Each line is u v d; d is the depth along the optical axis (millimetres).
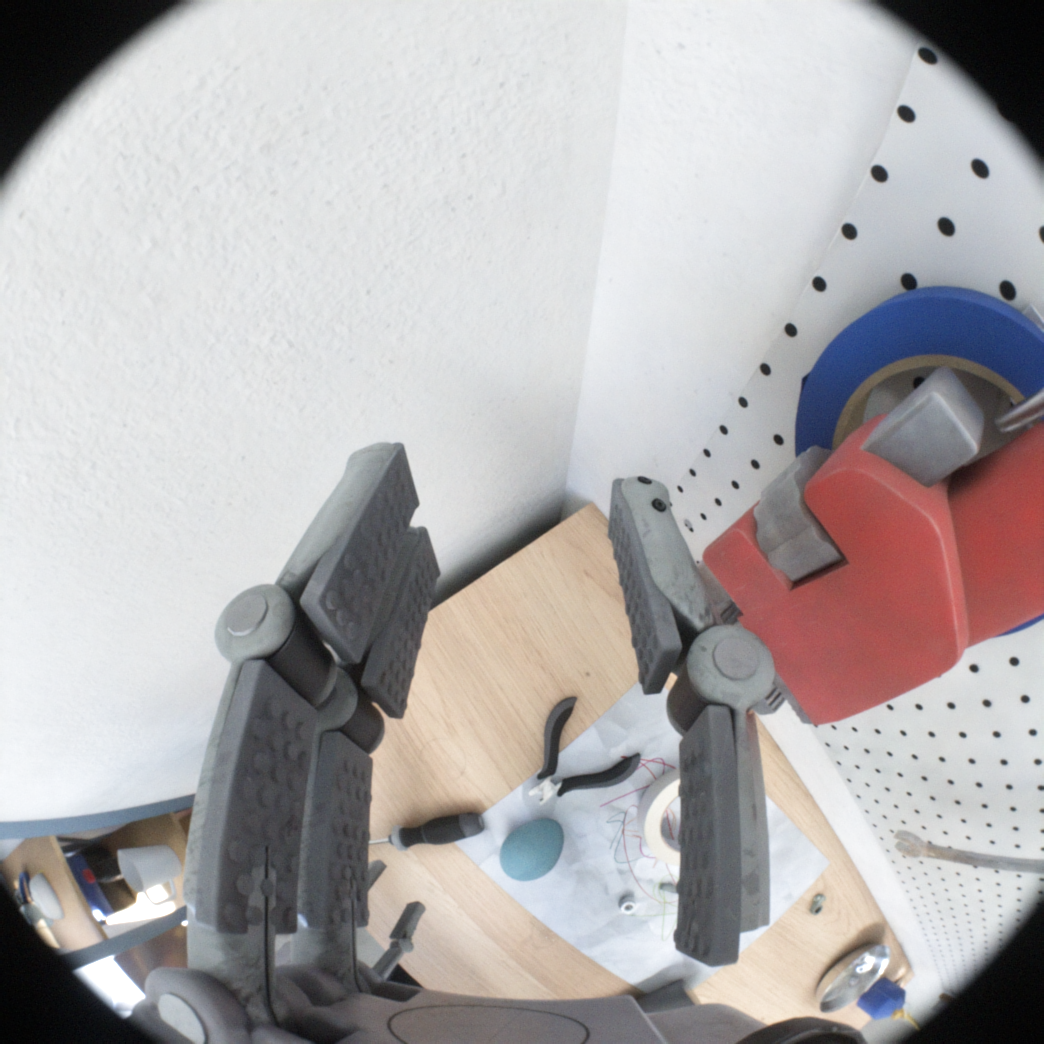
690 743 55
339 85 65
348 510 69
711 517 252
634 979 270
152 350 100
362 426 224
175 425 133
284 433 187
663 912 310
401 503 87
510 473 406
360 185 107
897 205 55
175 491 158
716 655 55
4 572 80
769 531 87
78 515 114
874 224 66
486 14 58
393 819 360
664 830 351
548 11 61
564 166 144
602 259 216
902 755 159
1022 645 69
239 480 187
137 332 90
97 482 114
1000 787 76
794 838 329
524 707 406
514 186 143
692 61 74
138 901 413
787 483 80
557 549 466
